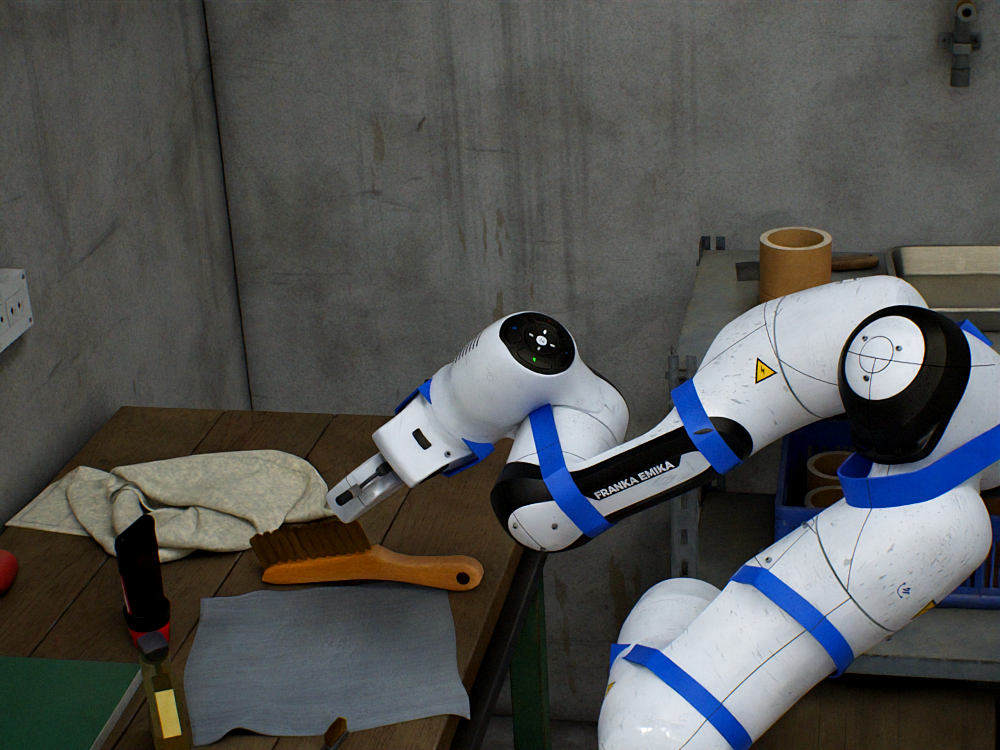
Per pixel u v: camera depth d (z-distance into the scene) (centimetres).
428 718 166.3
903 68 252.1
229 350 285.6
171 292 260.5
